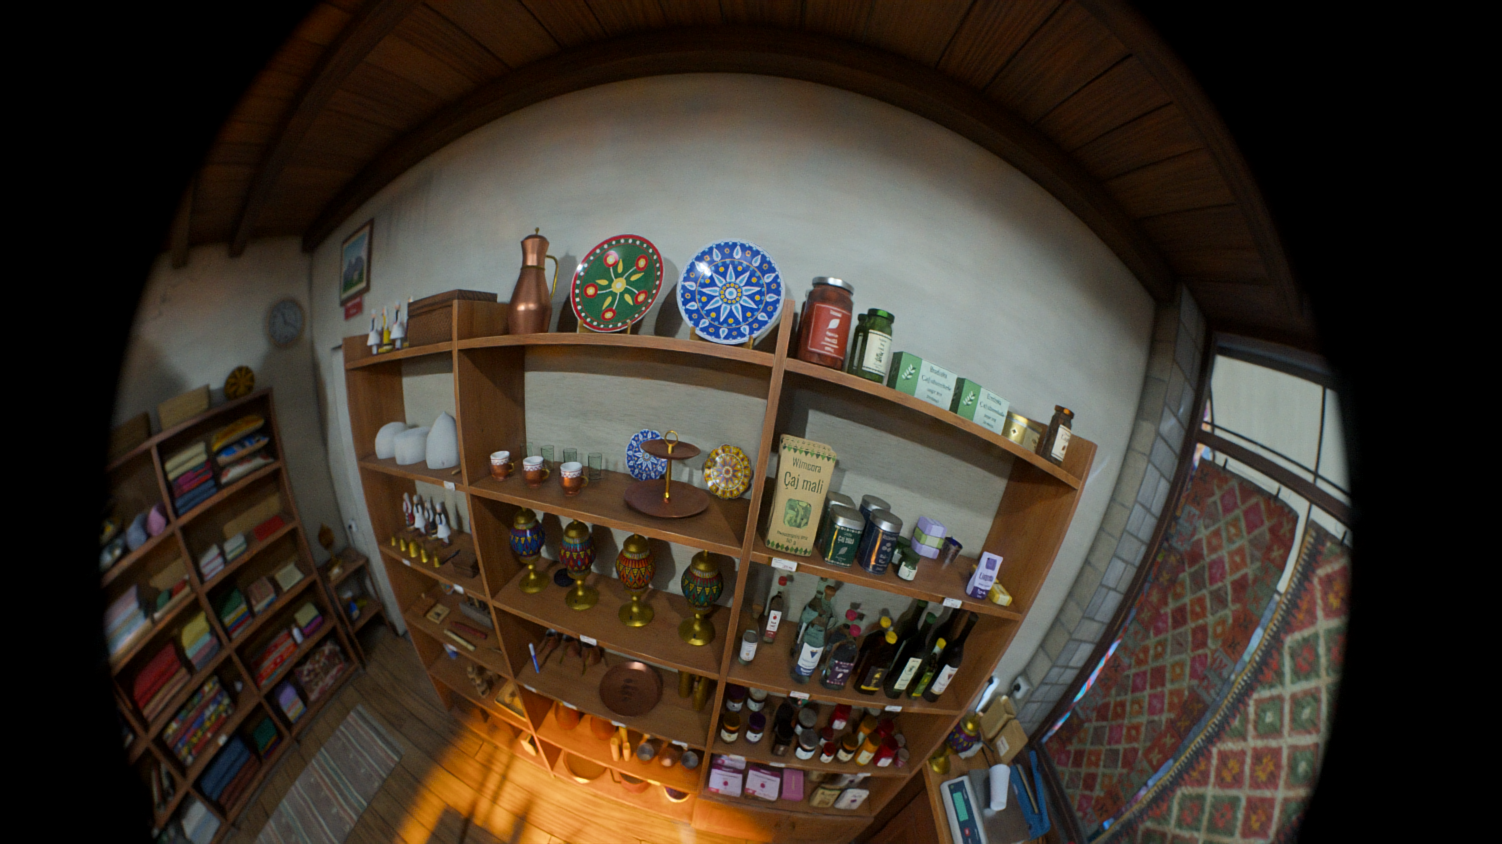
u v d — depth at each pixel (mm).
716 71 458
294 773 672
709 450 964
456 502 1190
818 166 580
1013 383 718
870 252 666
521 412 961
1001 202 491
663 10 281
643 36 353
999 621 800
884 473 911
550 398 951
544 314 692
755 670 960
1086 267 471
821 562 757
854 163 557
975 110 331
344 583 1543
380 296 795
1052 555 617
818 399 857
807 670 904
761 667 974
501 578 1013
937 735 975
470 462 776
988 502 881
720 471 958
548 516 1143
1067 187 339
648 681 1306
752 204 656
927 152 489
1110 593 783
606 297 690
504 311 739
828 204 627
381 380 853
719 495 973
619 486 931
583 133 568
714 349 577
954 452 843
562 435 1001
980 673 838
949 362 746
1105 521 776
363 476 870
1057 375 661
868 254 669
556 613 994
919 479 899
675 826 1486
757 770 1339
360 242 644
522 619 1174
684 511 845
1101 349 565
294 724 821
